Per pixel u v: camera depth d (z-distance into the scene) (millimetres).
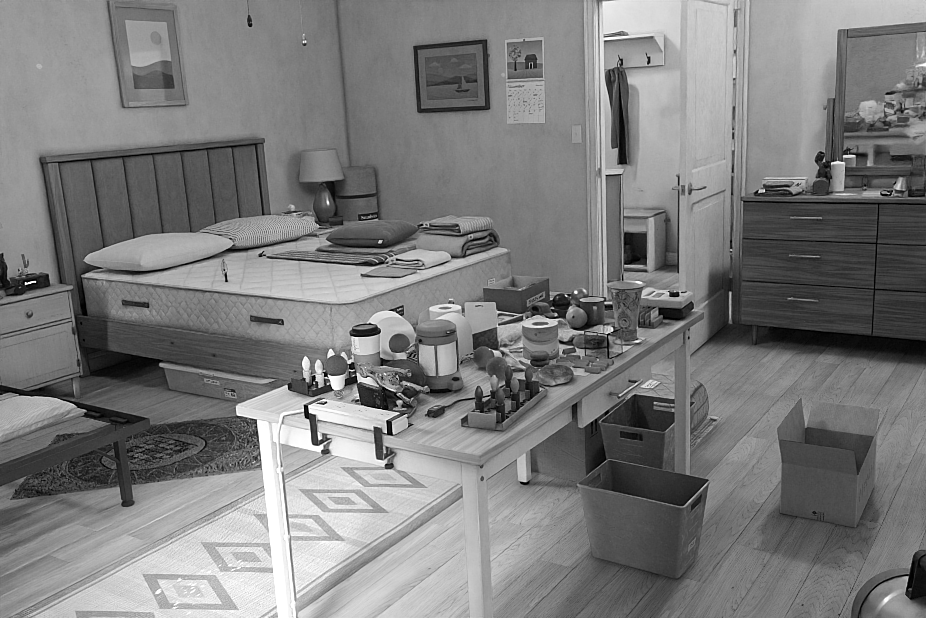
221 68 6084
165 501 3587
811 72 5196
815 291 4961
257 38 6323
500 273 5225
